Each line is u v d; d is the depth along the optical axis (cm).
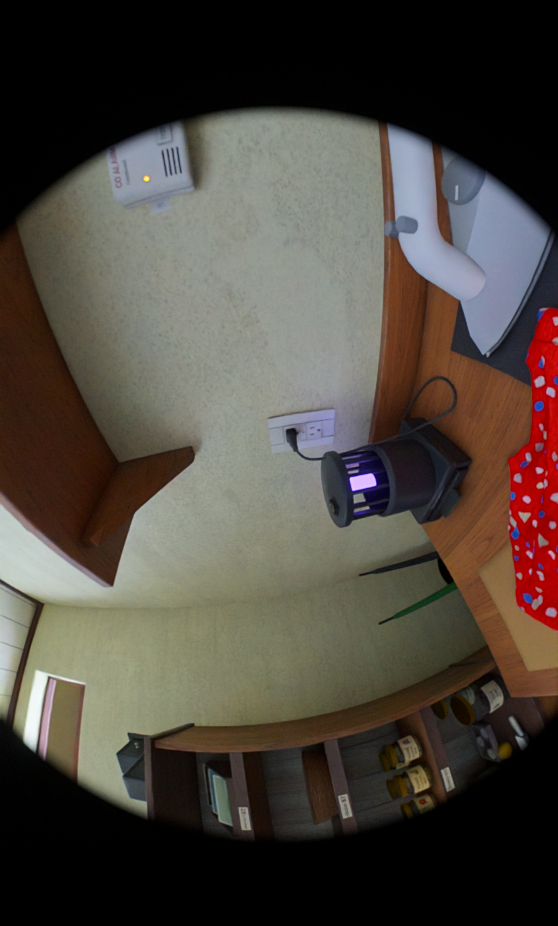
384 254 19.9
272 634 78.6
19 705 39.8
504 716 26.7
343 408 36.0
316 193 14.8
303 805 28.8
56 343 20.0
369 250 19.9
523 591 15.4
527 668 12.7
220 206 15.0
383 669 62.1
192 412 32.4
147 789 20.9
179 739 35.6
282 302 24.1
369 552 75.8
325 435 38.4
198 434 35.1
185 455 34.1
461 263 9.6
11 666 49.6
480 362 18.8
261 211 16.0
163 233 15.8
